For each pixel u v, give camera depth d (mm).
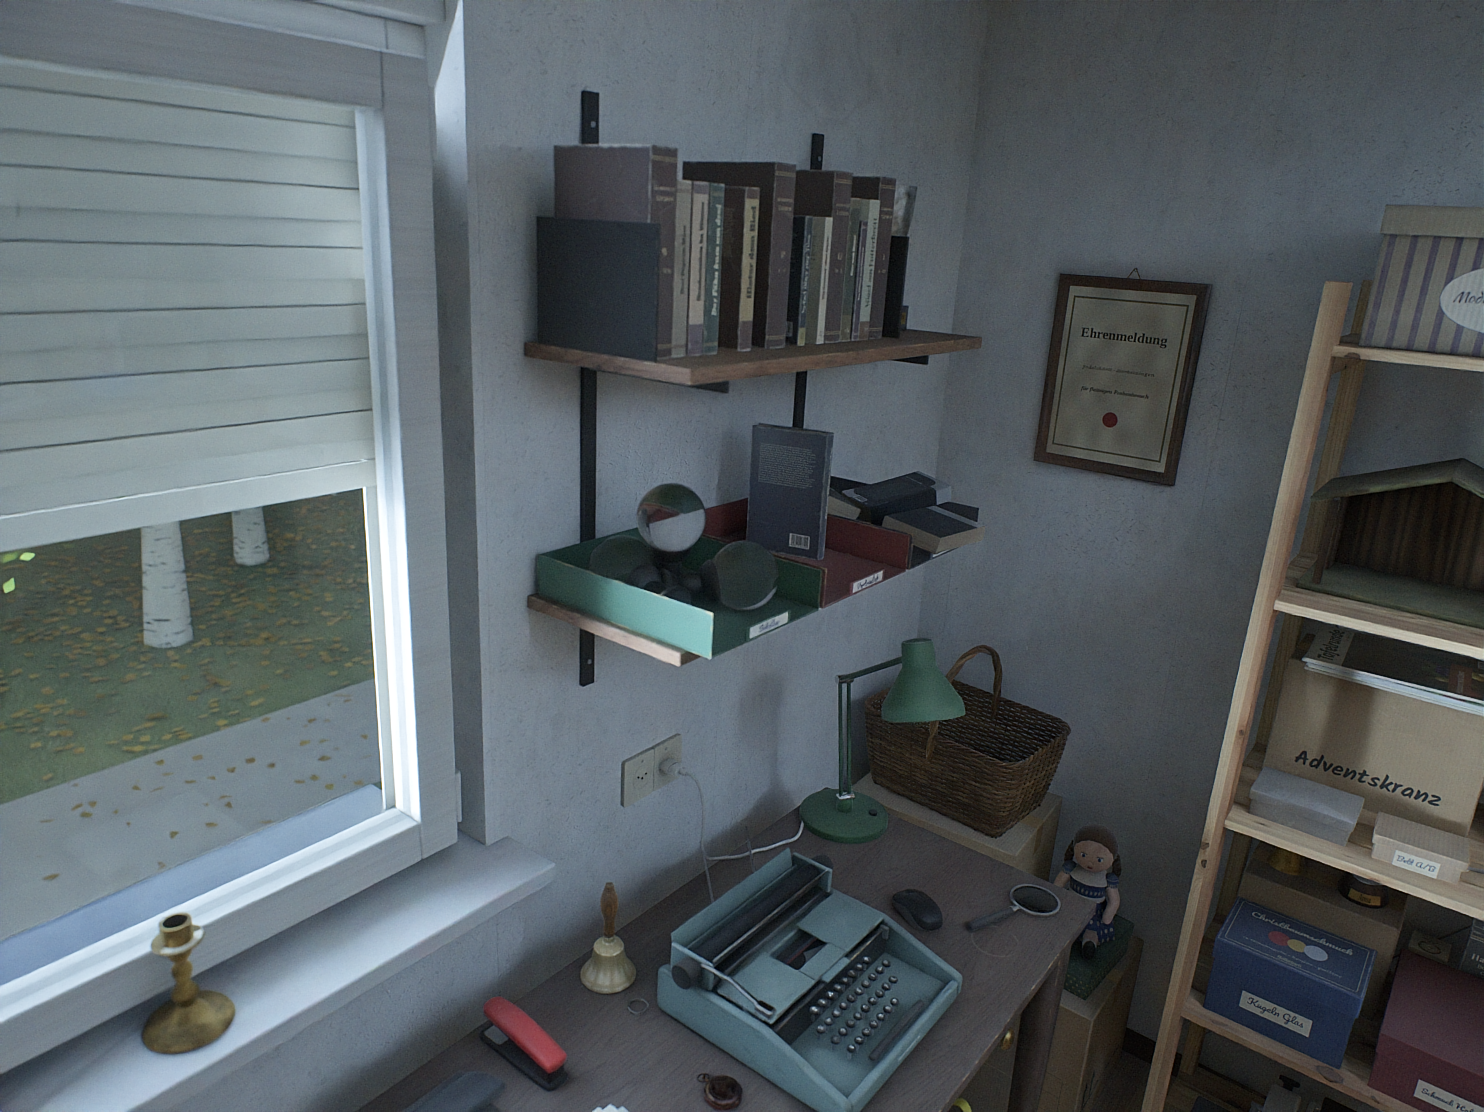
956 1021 1469
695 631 1294
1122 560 2198
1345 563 1804
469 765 1512
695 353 1310
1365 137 1776
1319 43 1788
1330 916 1871
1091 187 2074
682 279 1262
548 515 1475
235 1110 1288
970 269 2270
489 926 1577
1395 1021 1709
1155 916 2326
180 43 970
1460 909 1556
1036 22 2072
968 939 1643
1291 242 1878
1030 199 2155
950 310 2301
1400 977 1815
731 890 1529
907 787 2273
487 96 1236
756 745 2075
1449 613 1577
